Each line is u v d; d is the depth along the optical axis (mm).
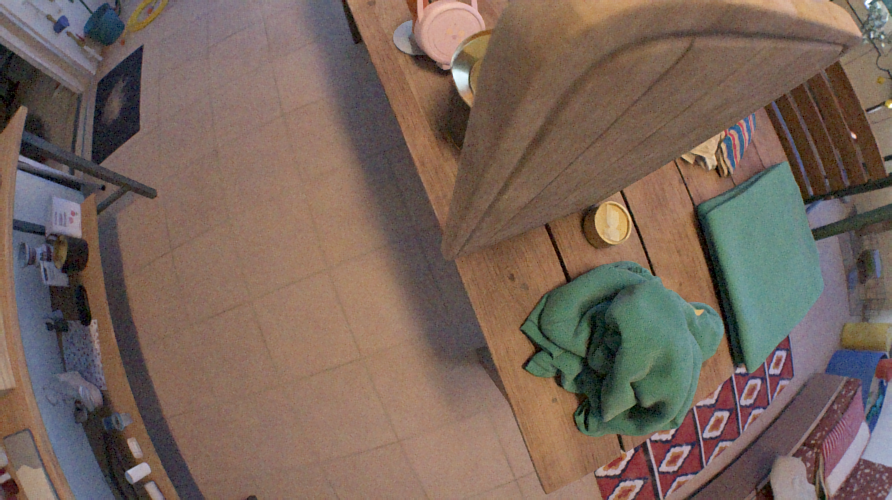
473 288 406
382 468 1071
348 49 1252
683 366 272
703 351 321
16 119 369
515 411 391
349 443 1079
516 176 118
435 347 1129
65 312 794
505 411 1109
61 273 775
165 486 743
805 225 408
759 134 455
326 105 1219
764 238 391
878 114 826
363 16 449
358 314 1134
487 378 1121
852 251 1247
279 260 1146
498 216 195
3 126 1129
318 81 1231
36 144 486
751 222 392
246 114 1209
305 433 1077
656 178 431
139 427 766
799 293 383
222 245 1146
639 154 161
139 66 1234
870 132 314
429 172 421
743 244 388
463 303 1148
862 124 331
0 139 362
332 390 1101
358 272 1150
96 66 1242
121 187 950
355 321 1131
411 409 1102
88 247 825
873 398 774
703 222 410
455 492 1066
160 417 1049
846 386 798
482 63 65
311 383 1101
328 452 1072
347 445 1078
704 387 398
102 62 1248
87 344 785
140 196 1157
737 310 373
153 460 753
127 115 1198
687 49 52
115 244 1127
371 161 1196
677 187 431
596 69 55
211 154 1186
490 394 1115
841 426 669
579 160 126
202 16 1279
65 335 781
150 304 1106
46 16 660
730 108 119
